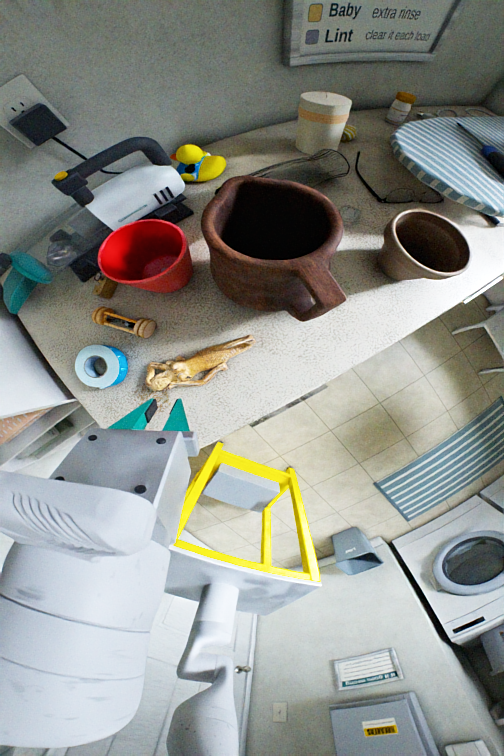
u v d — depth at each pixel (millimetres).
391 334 328
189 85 136
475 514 1065
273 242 281
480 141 142
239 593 486
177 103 173
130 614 54
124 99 132
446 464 1222
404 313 322
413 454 1237
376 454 1254
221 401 360
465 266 216
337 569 1209
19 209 259
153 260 333
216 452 1148
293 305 256
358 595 909
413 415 1211
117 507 60
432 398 1191
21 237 323
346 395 1229
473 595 545
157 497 110
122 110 154
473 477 1215
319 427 1260
